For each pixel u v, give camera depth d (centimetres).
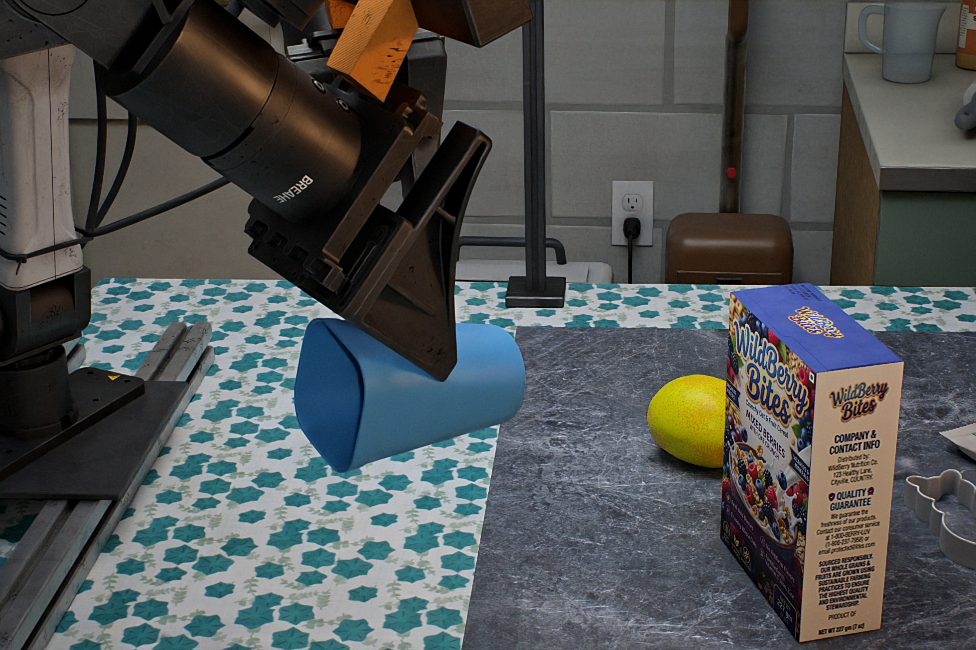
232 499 124.9
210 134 63.7
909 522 119.0
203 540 119.2
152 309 161.8
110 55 59.2
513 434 133.8
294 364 148.5
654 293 162.8
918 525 118.6
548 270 253.5
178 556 117.1
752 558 111.2
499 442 132.5
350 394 77.9
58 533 112.8
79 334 124.9
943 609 108.2
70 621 109.6
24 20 58.1
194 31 61.5
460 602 110.6
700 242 244.4
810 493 100.4
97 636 107.8
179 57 61.2
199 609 110.6
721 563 114.2
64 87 111.4
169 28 61.5
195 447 133.3
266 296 164.4
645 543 117.0
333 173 66.7
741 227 245.9
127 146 122.9
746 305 107.2
